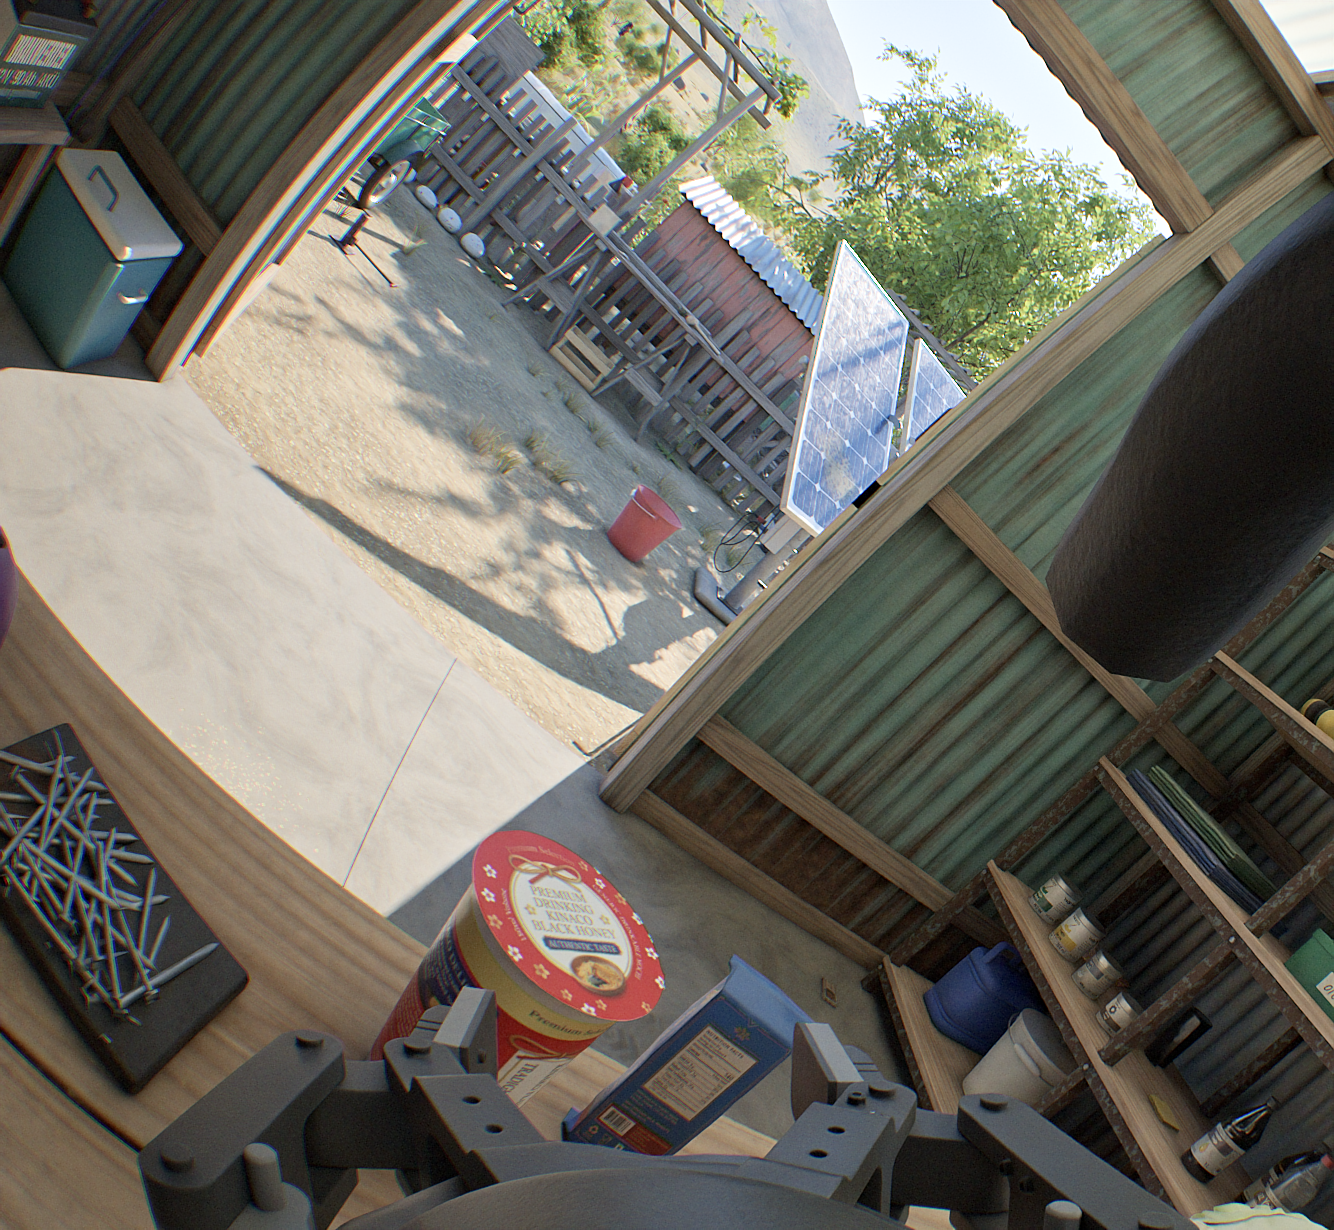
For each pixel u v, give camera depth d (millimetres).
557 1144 87
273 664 1277
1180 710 2842
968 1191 142
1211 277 2371
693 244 5578
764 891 2475
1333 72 2139
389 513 2063
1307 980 1904
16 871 113
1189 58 2092
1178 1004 1960
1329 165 2303
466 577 2272
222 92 1117
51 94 526
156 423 1203
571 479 3551
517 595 2506
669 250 5523
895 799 2576
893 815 2605
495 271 5056
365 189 3147
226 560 1279
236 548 1330
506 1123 91
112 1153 104
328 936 246
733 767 2350
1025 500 2403
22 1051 91
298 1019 207
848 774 2488
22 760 129
